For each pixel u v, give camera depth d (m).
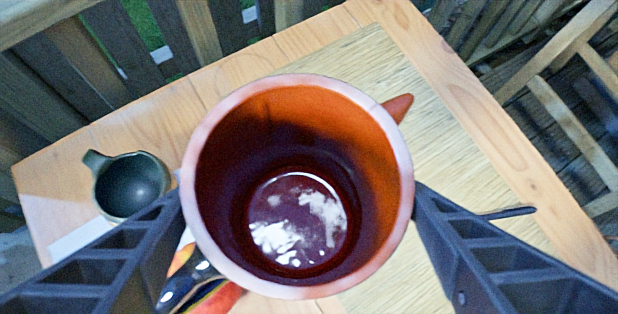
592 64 1.156
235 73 0.463
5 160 0.394
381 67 0.477
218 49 0.490
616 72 1.165
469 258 0.092
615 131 1.264
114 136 0.424
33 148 0.449
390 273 0.386
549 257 0.091
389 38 0.494
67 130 0.813
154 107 0.440
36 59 0.652
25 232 1.053
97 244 0.098
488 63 1.407
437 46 0.496
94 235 0.382
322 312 0.371
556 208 0.423
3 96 0.632
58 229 0.382
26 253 1.031
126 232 0.107
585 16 0.900
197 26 0.433
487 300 0.079
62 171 0.405
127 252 0.094
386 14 0.510
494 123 0.458
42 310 0.079
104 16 0.687
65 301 0.078
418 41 0.497
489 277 0.084
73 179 0.402
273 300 0.371
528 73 1.098
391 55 0.485
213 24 0.447
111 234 0.102
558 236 0.411
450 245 0.099
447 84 0.475
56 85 0.732
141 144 0.422
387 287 0.381
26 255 1.029
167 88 0.450
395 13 0.512
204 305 0.308
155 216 0.119
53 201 0.392
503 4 0.950
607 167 0.997
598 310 0.079
